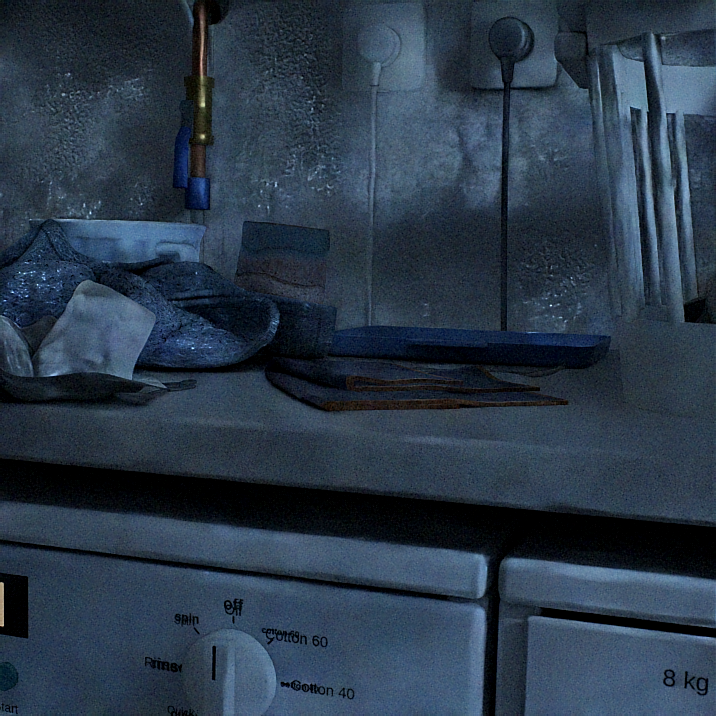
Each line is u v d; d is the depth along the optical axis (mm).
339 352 938
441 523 600
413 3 1129
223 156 1221
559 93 1099
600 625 519
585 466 506
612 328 1098
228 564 580
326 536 566
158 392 649
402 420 578
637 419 603
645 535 584
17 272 779
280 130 1197
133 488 669
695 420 605
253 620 575
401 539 563
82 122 1275
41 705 621
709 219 1061
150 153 1249
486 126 1124
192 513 609
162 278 908
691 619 505
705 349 604
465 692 540
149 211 1255
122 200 1265
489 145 1125
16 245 875
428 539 565
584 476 506
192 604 585
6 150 1311
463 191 1137
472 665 539
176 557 590
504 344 894
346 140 1173
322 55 1176
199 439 568
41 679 620
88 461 591
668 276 607
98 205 1275
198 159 1192
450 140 1137
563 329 1113
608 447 509
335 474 546
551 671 525
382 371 718
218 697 560
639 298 800
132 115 1253
